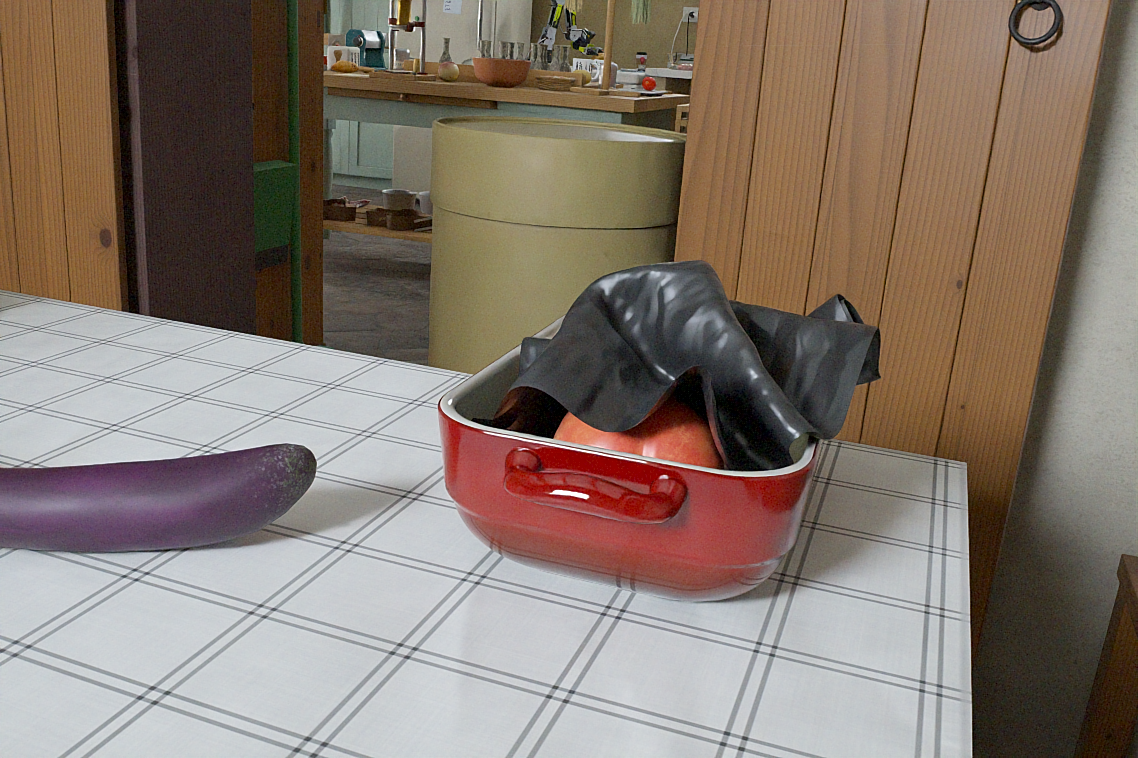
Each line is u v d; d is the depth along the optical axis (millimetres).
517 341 1554
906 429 1247
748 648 451
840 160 1217
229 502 481
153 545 483
